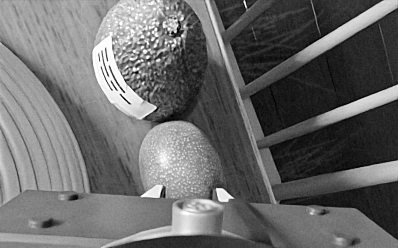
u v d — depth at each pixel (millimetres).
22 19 278
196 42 223
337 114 503
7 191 215
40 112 246
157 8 211
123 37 228
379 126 1254
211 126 322
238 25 553
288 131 566
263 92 1136
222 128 324
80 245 107
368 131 1244
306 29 1161
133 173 306
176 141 256
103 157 299
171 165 256
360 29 451
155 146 260
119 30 230
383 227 1285
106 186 301
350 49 1206
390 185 1281
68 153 263
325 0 1172
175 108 260
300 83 1167
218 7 1083
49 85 285
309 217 135
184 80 237
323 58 1183
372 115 1244
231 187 330
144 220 123
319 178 545
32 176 228
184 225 74
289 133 565
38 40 282
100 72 250
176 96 248
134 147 305
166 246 55
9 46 277
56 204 132
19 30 278
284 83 1153
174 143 256
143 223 120
